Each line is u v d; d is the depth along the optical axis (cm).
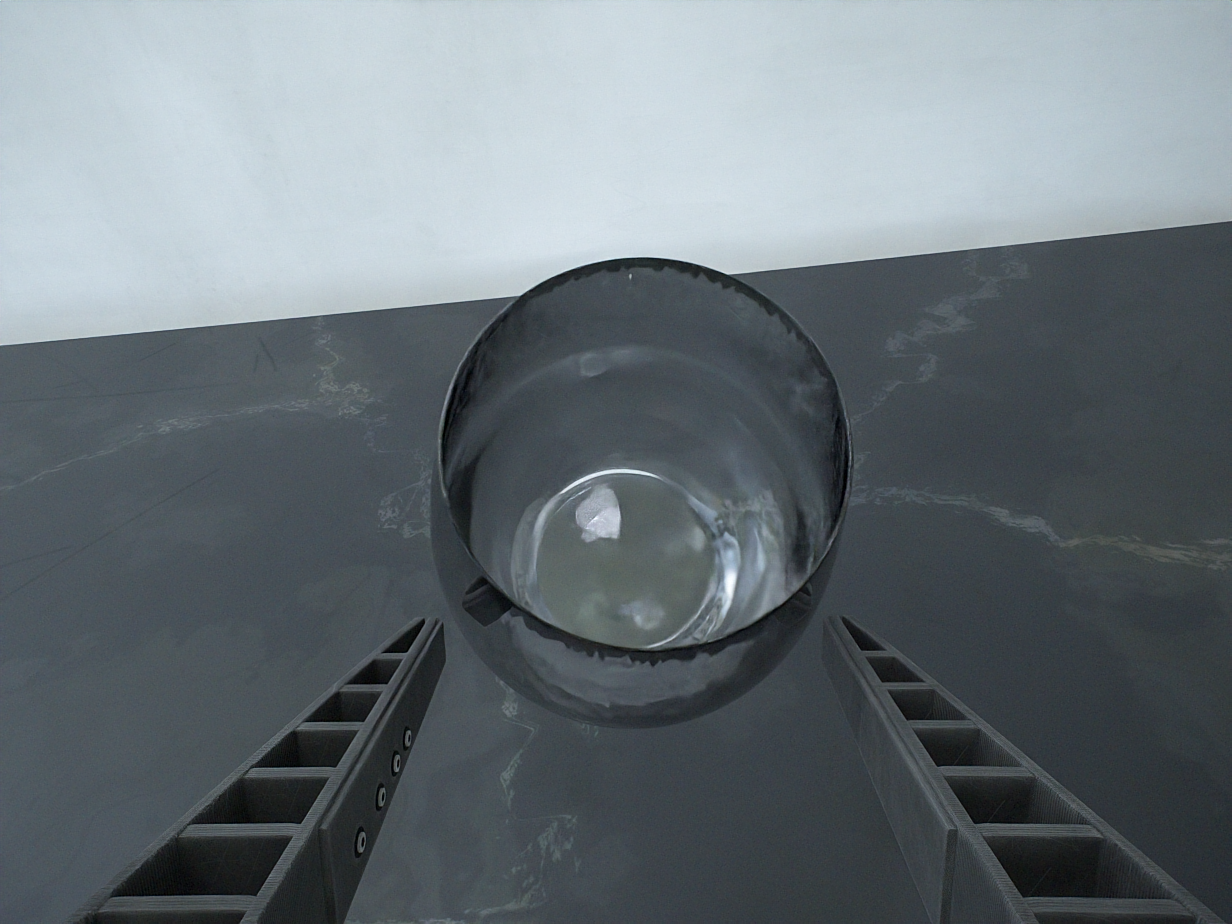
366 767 11.2
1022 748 41.2
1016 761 10.9
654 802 41.6
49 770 48.3
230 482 67.7
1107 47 77.7
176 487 68.2
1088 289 72.1
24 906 42.2
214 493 66.9
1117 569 48.7
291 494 65.4
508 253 95.0
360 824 11.0
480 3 79.3
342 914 10.3
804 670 46.3
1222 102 79.8
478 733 46.1
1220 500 51.7
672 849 39.7
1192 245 75.2
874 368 67.5
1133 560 49.1
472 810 42.6
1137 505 52.3
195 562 60.7
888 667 14.0
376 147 88.6
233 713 49.6
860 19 77.7
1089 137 82.6
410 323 84.8
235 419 75.1
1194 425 57.2
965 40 78.1
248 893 9.8
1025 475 55.7
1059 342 66.7
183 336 89.6
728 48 80.0
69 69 86.4
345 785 10.6
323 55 83.4
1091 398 60.9
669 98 83.2
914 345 69.3
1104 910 8.3
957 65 79.5
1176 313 67.5
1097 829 9.5
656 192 89.2
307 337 85.6
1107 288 71.8
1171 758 39.8
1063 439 57.9
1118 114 81.1
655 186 88.8
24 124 90.3
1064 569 49.3
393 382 76.3
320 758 12.0
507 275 96.7
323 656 52.0
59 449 75.3
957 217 88.4
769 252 92.4
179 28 83.0
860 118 83.0
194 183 92.8
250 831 9.7
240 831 9.7
